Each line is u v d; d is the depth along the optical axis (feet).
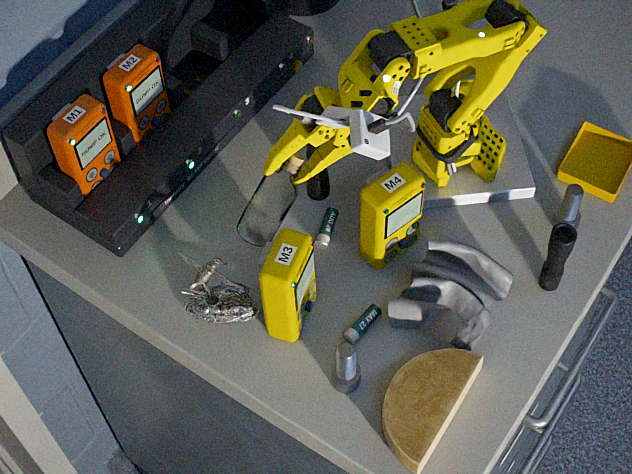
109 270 3.478
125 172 3.534
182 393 3.927
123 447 5.593
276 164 3.073
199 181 3.700
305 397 3.188
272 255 3.044
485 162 3.589
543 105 3.896
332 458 3.153
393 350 3.281
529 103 3.903
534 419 3.440
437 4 4.241
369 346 3.291
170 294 3.418
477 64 3.185
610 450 6.072
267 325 3.247
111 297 3.413
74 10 3.618
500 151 3.612
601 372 6.389
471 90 3.191
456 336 3.223
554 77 3.985
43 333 4.503
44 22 3.492
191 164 3.574
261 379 3.227
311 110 2.992
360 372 3.163
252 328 3.337
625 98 3.917
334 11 4.222
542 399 4.571
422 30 2.925
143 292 3.424
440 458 3.059
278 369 3.247
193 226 3.582
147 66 3.436
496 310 3.362
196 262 3.195
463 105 3.206
